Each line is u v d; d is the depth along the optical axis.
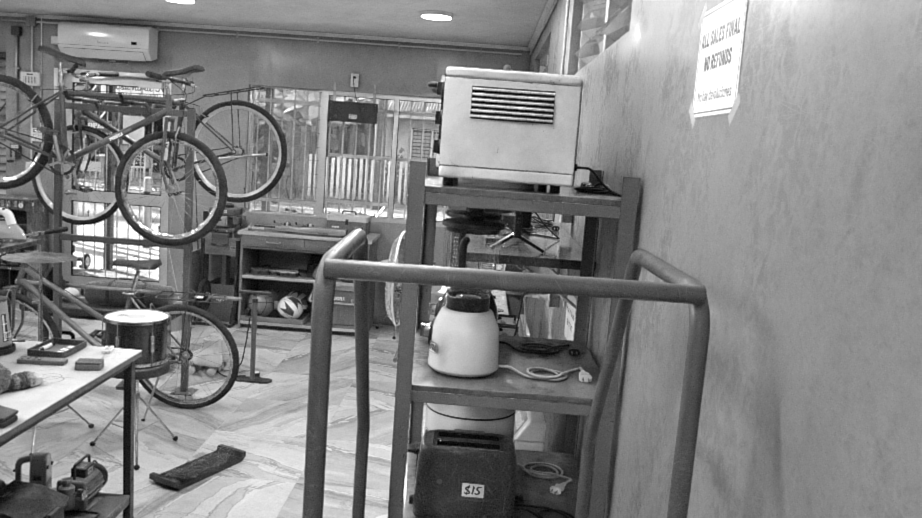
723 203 1.144
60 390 2.814
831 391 0.757
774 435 0.888
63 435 4.324
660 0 1.687
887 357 0.659
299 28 6.991
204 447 4.316
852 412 0.712
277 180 5.298
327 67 7.190
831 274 0.777
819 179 0.821
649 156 1.683
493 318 1.897
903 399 0.629
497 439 1.958
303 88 7.241
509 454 1.858
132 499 3.451
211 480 3.918
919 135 0.635
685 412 0.946
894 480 0.632
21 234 3.248
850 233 0.743
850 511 0.700
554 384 1.868
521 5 5.087
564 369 2.004
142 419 4.615
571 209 1.724
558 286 0.923
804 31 0.889
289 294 7.258
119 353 3.319
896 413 0.638
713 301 1.156
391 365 6.167
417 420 2.370
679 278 1.006
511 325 3.842
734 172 1.104
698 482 1.159
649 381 1.524
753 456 0.948
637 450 1.580
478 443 1.903
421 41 7.122
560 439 2.840
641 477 1.526
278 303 7.042
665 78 1.584
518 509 1.932
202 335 6.629
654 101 1.674
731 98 1.137
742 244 1.048
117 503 3.338
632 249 1.728
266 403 5.093
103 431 4.188
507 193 1.723
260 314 6.993
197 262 7.129
